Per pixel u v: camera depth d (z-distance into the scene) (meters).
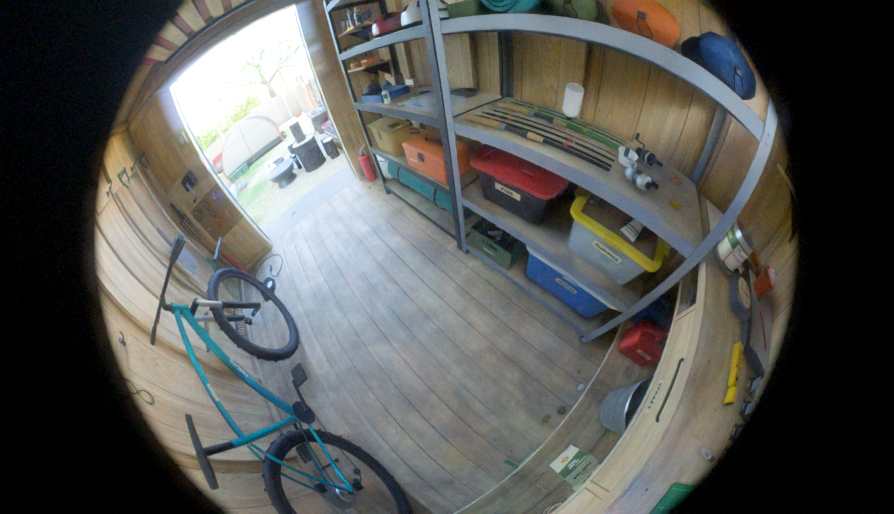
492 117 0.775
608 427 0.484
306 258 1.647
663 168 0.502
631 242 0.545
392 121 1.371
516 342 1.080
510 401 0.882
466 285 1.343
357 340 1.183
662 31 0.123
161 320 0.338
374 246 1.632
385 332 1.206
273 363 1.069
